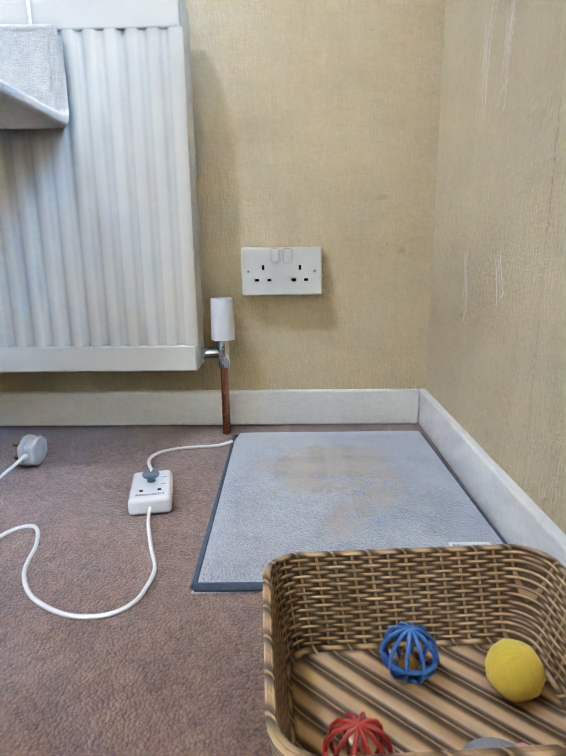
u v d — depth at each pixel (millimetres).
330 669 425
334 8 891
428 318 1006
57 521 679
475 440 754
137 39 818
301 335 1018
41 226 884
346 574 440
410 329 1011
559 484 515
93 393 1038
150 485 725
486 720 377
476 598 448
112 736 376
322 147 941
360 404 1031
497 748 265
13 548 618
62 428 1042
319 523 620
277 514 642
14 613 506
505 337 644
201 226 976
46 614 504
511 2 618
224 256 987
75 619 496
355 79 915
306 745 360
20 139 854
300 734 368
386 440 885
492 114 680
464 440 758
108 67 827
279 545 574
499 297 662
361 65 910
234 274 995
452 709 387
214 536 605
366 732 321
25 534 649
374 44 902
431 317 990
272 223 972
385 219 966
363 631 446
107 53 822
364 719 329
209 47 908
